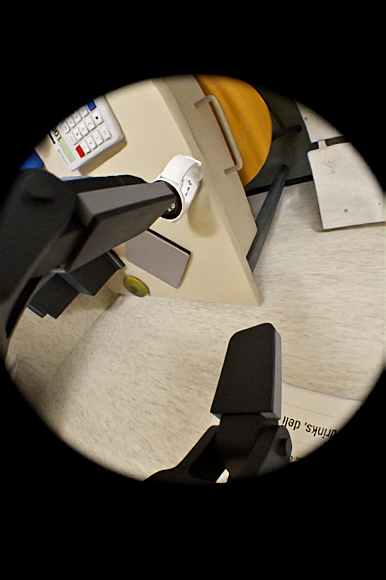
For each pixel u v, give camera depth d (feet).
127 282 1.704
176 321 1.561
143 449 0.906
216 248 0.968
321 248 1.369
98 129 0.671
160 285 1.612
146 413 1.071
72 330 2.052
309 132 1.467
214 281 1.199
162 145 0.672
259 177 2.753
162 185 0.183
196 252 1.064
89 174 0.962
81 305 2.142
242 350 0.238
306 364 0.869
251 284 1.087
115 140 0.689
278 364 0.198
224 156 1.053
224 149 1.056
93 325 2.210
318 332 0.951
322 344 0.897
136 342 1.607
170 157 0.698
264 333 0.236
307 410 0.719
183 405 1.012
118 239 0.177
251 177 1.452
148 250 1.192
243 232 1.245
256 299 1.154
